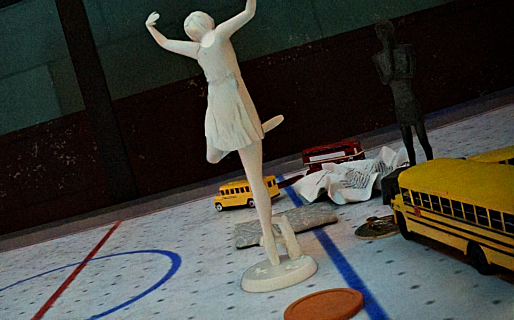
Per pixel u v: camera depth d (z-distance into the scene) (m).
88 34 1.296
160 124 1.746
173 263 0.723
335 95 1.692
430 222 0.459
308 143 1.705
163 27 1.734
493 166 0.408
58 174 1.782
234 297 0.529
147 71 1.743
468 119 1.101
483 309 0.337
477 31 1.640
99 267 0.818
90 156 1.770
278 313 0.457
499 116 1.012
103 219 1.211
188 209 1.093
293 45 1.699
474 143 0.856
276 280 0.515
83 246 1.020
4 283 0.881
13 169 1.796
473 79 1.647
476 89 1.647
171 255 0.769
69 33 1.300
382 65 0.675
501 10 1.629
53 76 1.772
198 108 1.733
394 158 0.780
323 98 1.696
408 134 0.670
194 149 1.739
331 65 1.690
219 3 1.715
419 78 1.665
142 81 1.746
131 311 0.576
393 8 1.665
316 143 1.703
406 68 0.653
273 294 0.505
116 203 1.304
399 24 1.665
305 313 0.426
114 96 1.756
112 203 1.769
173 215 1.076
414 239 0.524
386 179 0.680
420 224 0.481
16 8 1.776
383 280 0.452
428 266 0.446
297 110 1.705
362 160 0.891
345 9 1.679
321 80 1.695
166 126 1.744
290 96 1.705
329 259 0.552
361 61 1.681
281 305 0.473
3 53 1.785
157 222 1.051
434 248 0.481
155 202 1.199
